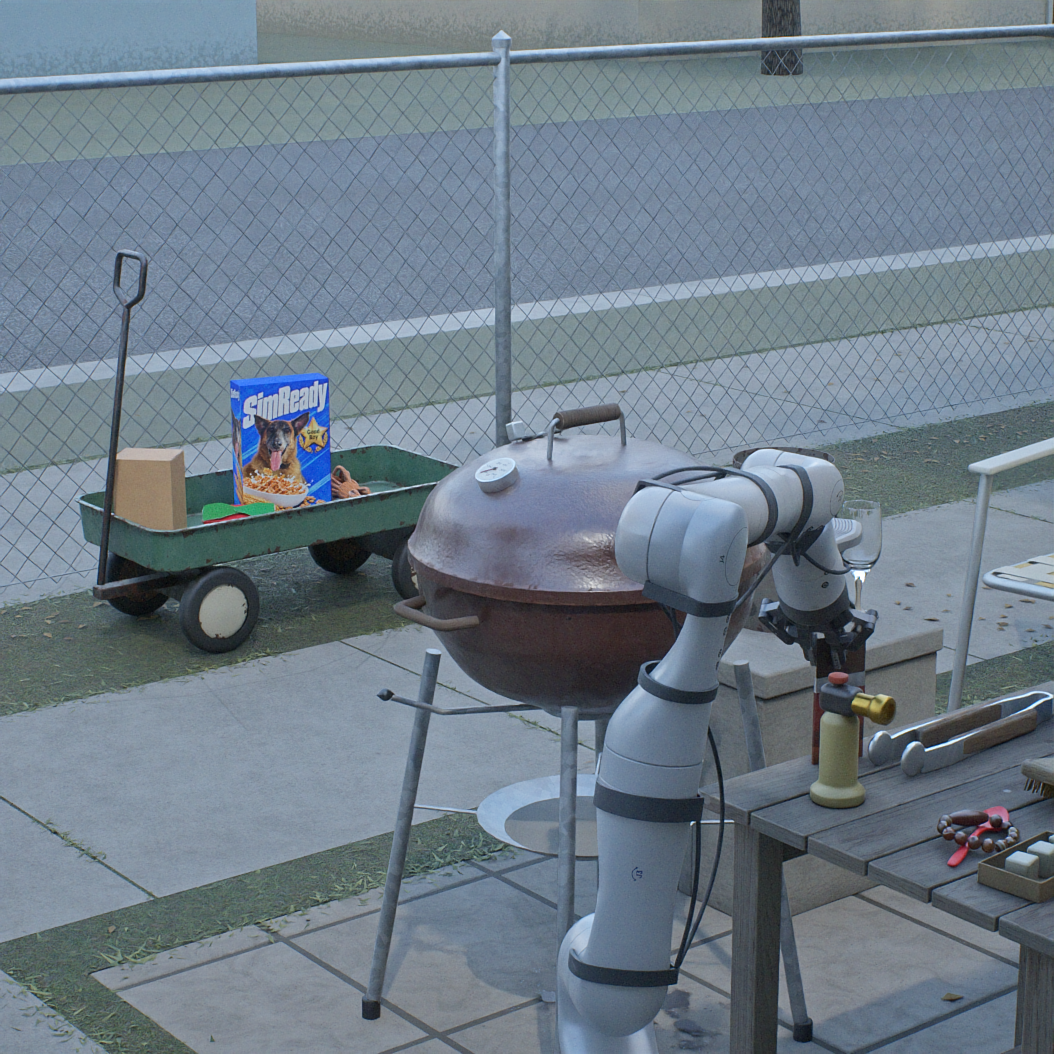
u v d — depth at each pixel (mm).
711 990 3529
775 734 3671
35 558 5843
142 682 4921
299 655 5091
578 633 3025
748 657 3703
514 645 3056
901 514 6228
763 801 2587
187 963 3624
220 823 4170
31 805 4254
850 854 2445
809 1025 3362
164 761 4470
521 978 3574
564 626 3024
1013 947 3670
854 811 2560
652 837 2146
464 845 4073
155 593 5385
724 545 2083
